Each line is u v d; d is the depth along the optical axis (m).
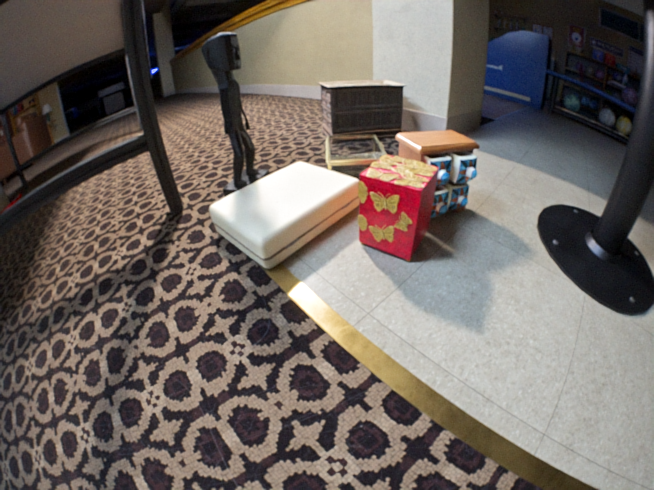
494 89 2.434
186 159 0.942
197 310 0.373
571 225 0.493
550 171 0.781
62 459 0.117
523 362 0.275
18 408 0.132
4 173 1.651
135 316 0.353
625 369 0.203
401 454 0.209
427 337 0.330
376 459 0.207
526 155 0.900
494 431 0.209
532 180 0.711
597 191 0.668
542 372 0.255
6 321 0.260
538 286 0.377
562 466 0.141
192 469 0.182
